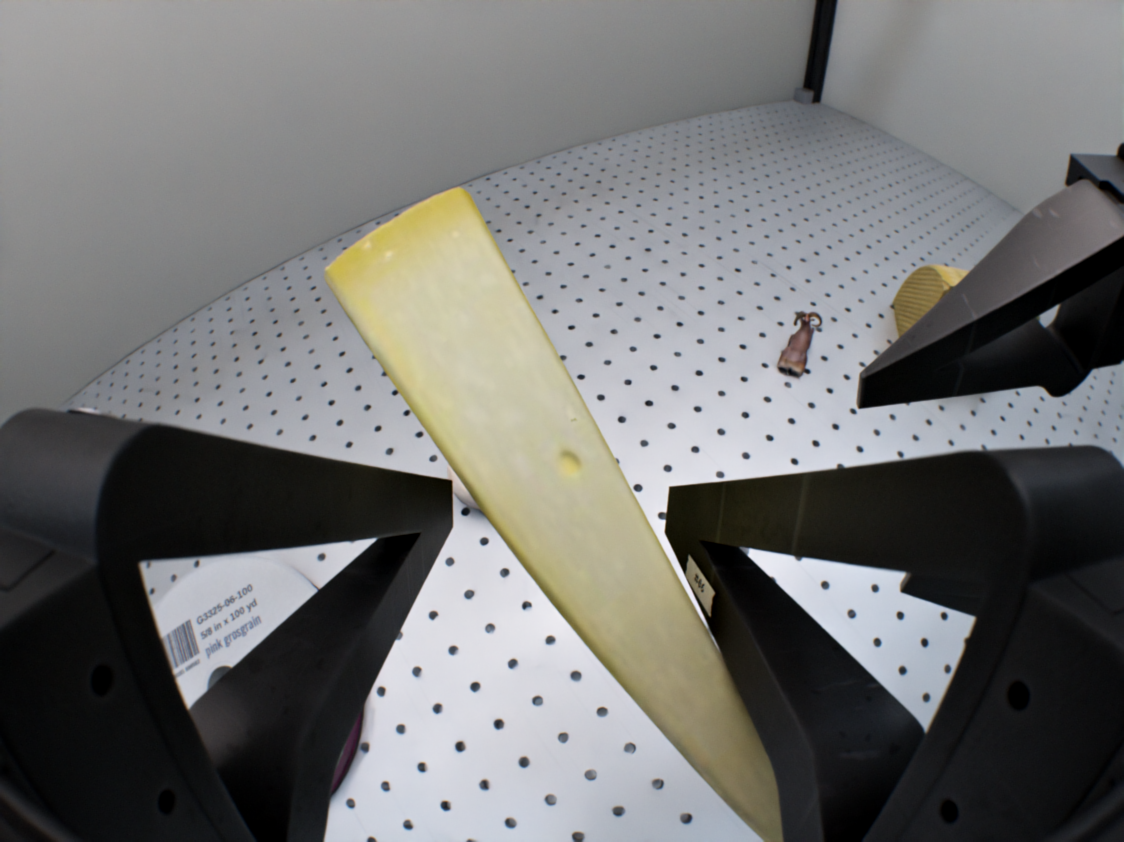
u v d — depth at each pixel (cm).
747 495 6.6
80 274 35.3
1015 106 49.1
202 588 26.9
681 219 52.0
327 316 45.0
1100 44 29.9
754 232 50.4
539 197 56.0
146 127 31.8
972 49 49.4
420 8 40.5
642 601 7.2
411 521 7.7
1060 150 46.2
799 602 27.4
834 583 27.9
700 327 41.5
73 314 37.0
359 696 5.7
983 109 54.4
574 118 61.5
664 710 6.9
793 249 48.5
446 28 43.8
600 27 53.0
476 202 56.1
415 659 26.4
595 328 41.9
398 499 7.1
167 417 38.5
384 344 8.0
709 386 37.6
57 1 16.4
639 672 7.0
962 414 34.9
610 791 21.8
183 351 44.1
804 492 5.2
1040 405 35.0
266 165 43.1
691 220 51.8
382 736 23.6
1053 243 6.8
